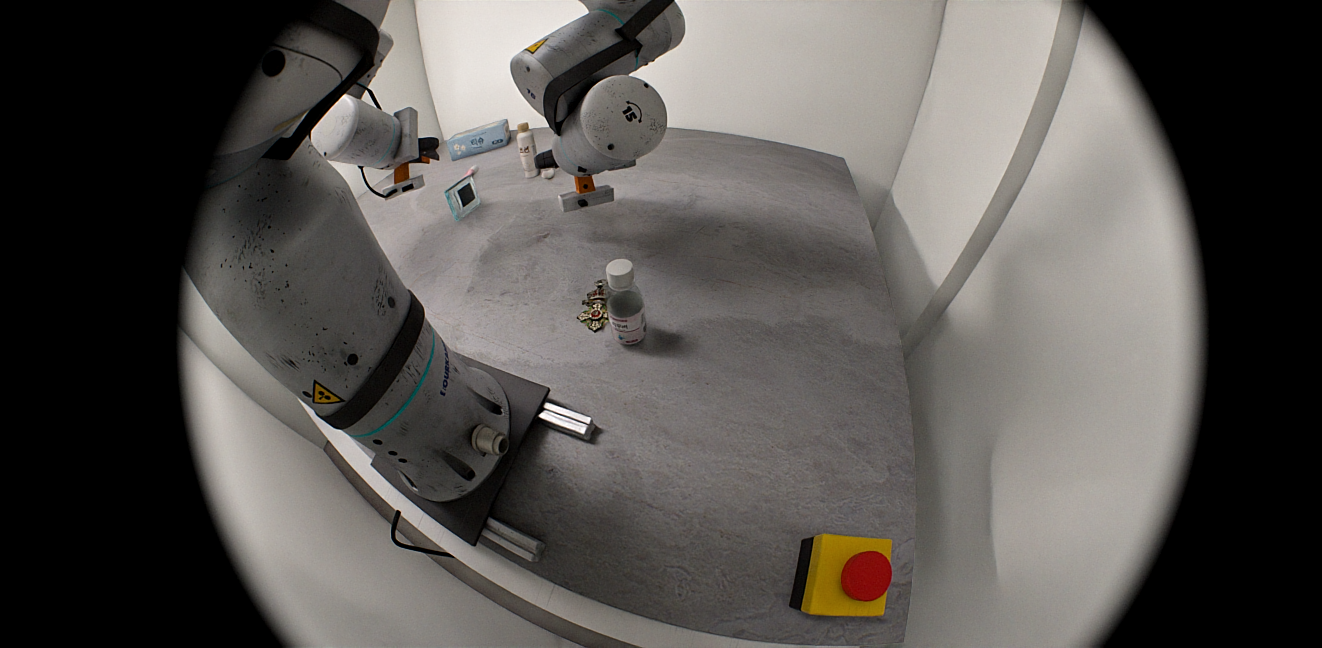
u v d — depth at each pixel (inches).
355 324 4.78
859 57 27.63
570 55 9.17
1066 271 11.39
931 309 27.50
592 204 19.28
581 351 15.18
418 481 8.35
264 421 18.07
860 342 16.25
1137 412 5.09
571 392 13.74
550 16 29.91
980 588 11.57
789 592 8.85
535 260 19.60
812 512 10.79
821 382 14.59
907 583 8.53
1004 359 17.17
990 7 10.55
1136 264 5.64
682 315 16.91
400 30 25.32
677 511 10.81
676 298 17.68
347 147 8.78
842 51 27.80
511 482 10.91
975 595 11.63
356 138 9.01
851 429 13.04
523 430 11.36
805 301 18.02
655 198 25.08
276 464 14.18
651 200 24.84
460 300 17.14
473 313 16.49
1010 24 9.31
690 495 11.22
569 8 28.92
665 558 9.67
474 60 35.53
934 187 27.10
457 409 8.81
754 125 39.44
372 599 11.10
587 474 11.49
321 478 22.85
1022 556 9.66
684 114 40.51
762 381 14.54
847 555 7.96
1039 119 10.97
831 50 28.18
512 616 25.09
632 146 11.63
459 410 8.91
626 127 11.13
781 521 10.60
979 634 9.24
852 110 33.52
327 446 33.78
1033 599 7.14
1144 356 5.11
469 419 9.39
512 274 18.70
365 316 5.05
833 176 31.35
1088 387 8.88
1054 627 4.65
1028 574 8.51
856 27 24.65
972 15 13.54
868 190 41.52
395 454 6.93
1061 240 11.71
